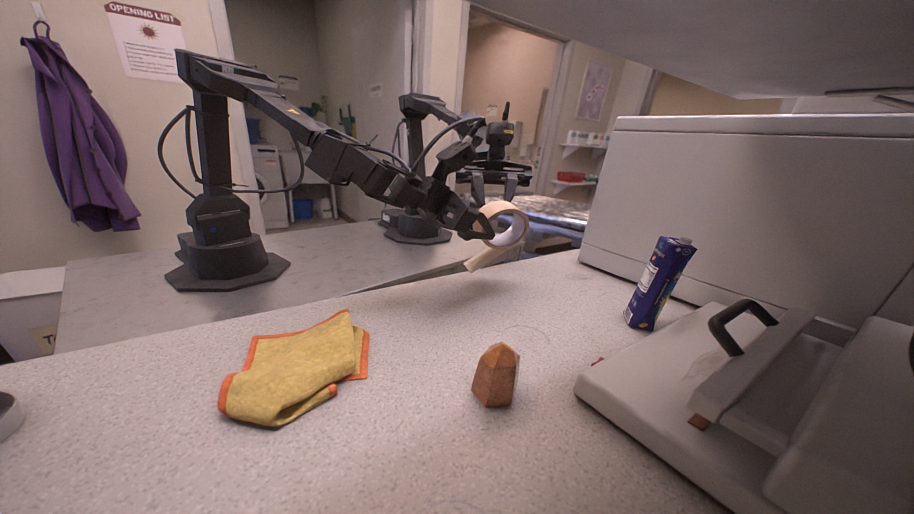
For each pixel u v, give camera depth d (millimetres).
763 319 388
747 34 220
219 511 228
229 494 239
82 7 1163
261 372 325
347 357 361
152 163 1431
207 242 615
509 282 635
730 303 534
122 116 1325
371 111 2514
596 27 227
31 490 232
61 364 349
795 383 347
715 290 548
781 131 450
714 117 507
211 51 1391
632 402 305
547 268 721
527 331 473
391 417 313
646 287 477
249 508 231
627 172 631
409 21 1903
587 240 730
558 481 265
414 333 449
